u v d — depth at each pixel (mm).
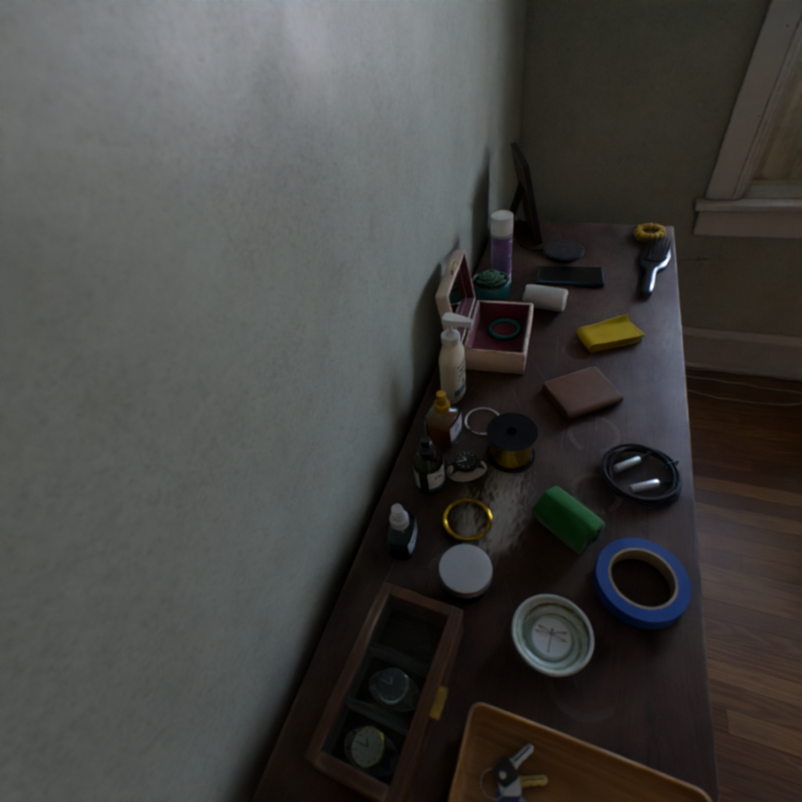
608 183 1699
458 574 638
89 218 280
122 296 308
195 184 350
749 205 1565
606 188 1712
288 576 575
